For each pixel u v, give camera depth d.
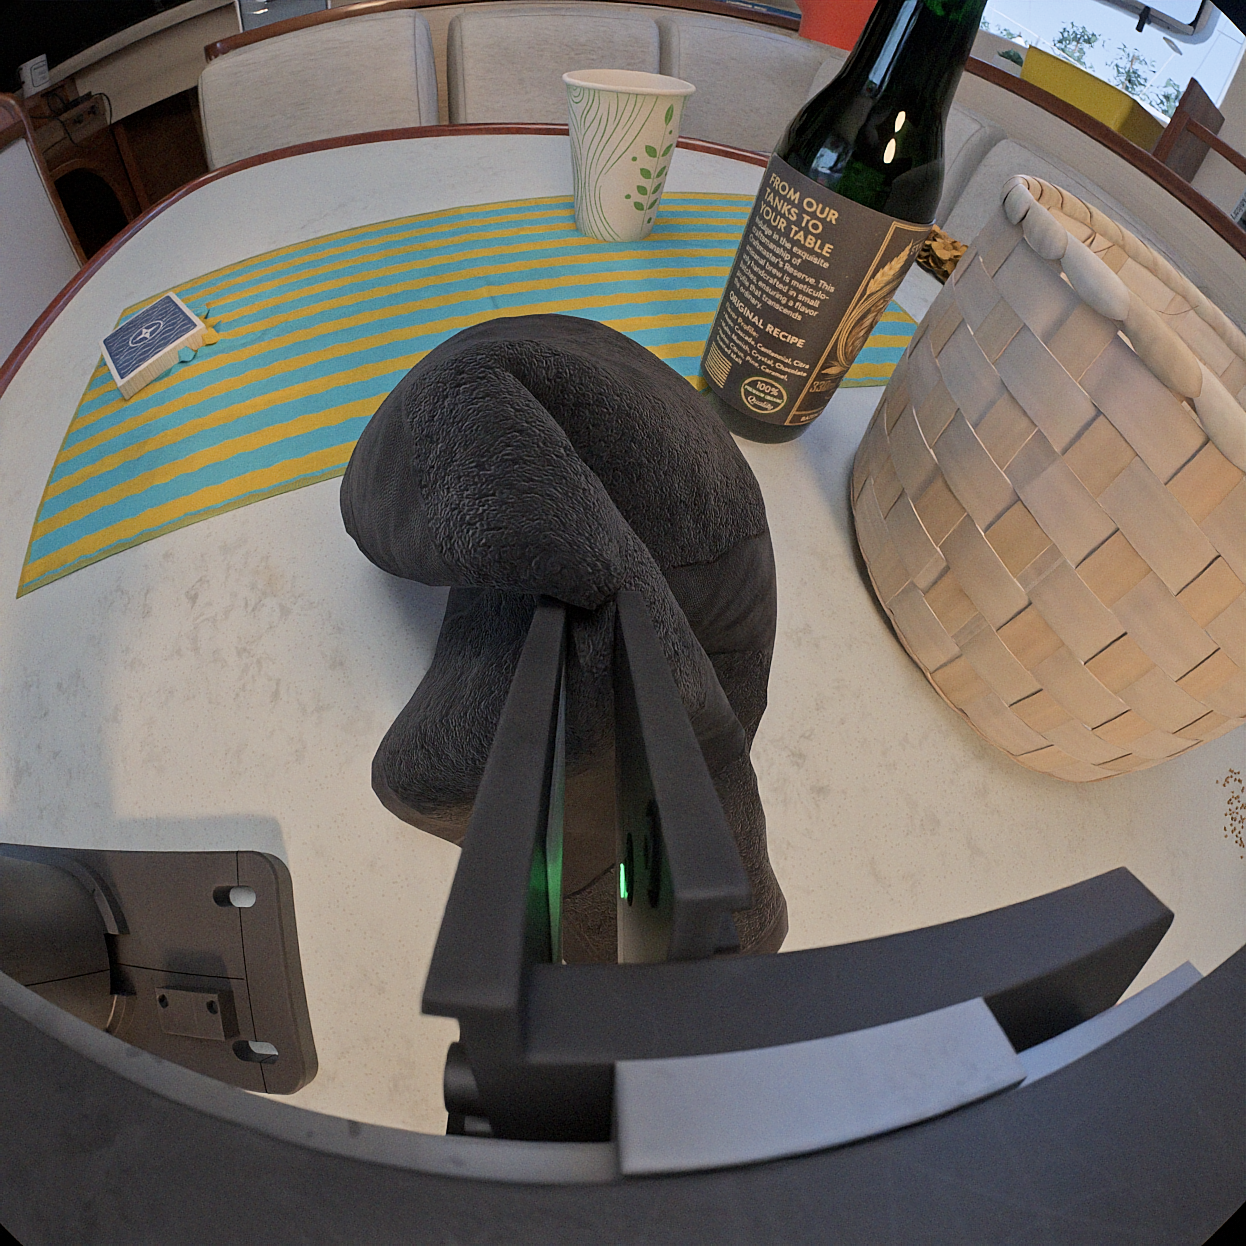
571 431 0.103
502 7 0.734
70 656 0.159
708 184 0.391
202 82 0.538
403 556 0.095
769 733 0.175
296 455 0.211
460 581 0.089
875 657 0.191
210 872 0.127
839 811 0.164
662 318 0.272
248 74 0.561
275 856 0.140
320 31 0.548
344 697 0.167
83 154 0.736
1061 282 0.089
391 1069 0.117
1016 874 0.155
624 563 0.099
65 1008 0.076
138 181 1.080
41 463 0.203
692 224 0.339
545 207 0.336
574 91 0.222
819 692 0.183
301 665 0.171
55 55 0.441
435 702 0.117
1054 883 0.153
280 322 0.256
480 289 0.274
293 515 0.198
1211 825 0.163
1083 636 0.115
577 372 0.099
